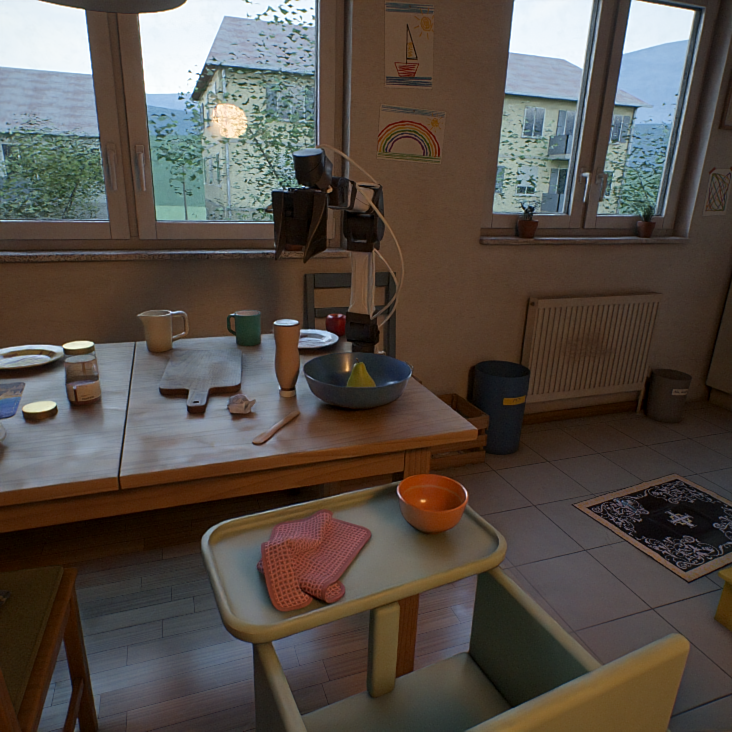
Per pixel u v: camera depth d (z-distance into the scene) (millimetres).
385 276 2396
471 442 2503
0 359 1457
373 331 1427
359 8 2078
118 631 1553
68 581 1101
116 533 1977
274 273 2285
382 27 2126
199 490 1059
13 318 2014
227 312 2270
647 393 3255
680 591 1782
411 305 2546
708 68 2793
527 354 2768
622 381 3025
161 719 1306
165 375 1350
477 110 2359
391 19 2127
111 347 1614
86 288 2064
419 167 2352
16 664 887
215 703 1350
